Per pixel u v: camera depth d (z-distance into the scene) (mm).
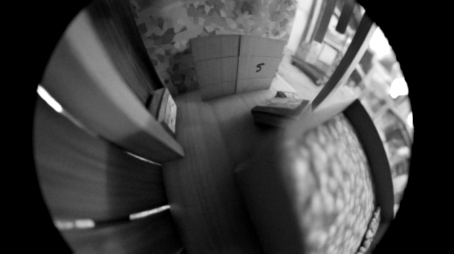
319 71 853
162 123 238
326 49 1582
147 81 294
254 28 231
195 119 354
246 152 294
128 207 101
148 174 207
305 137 130
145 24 119
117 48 103
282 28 221
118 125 96
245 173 132
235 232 187
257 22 206
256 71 327
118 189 99
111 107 70
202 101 397
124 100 83
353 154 105
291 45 1701
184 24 175
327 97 233
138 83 232
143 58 253
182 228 190
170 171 269
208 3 125
